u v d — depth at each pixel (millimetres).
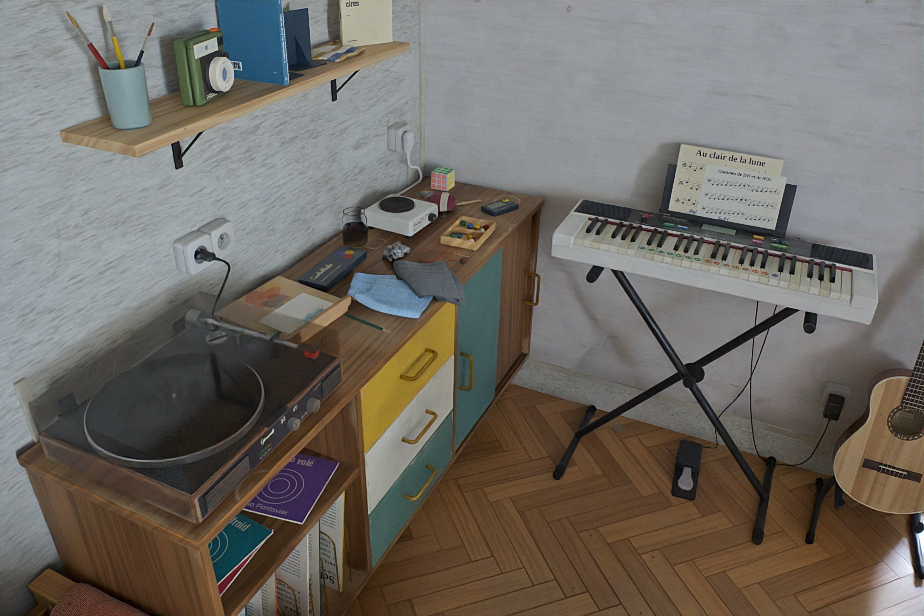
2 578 1335
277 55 1466
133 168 1402
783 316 1956
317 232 2022
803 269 1842
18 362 1269
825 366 2200
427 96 2371
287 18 1579
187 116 1306
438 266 1893
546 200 2356
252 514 1486
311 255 1970
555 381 2647
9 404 1271
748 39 1892
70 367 1375
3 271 1204
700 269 1866
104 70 1185
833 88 1857
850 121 1874
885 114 1830
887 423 1983
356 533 1727
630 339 2453
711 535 2127
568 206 2332
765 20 1854
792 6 1813
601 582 1982
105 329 1431
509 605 1915
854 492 2057
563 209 2345
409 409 1774
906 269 1975
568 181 2294
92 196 1331
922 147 1826
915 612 1897
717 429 2170
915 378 1925
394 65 2177
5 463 1290
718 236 1979
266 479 1266
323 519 1685
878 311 2059
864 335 2107
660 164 2144
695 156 2031
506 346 2431
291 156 1838
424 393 1835
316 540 1572
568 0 2045
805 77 1874
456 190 2375
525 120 2264
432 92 2356
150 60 1375
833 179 1955
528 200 2315
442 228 2128
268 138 1742
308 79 1536
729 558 2055
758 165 1971
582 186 2281
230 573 1355
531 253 2415
